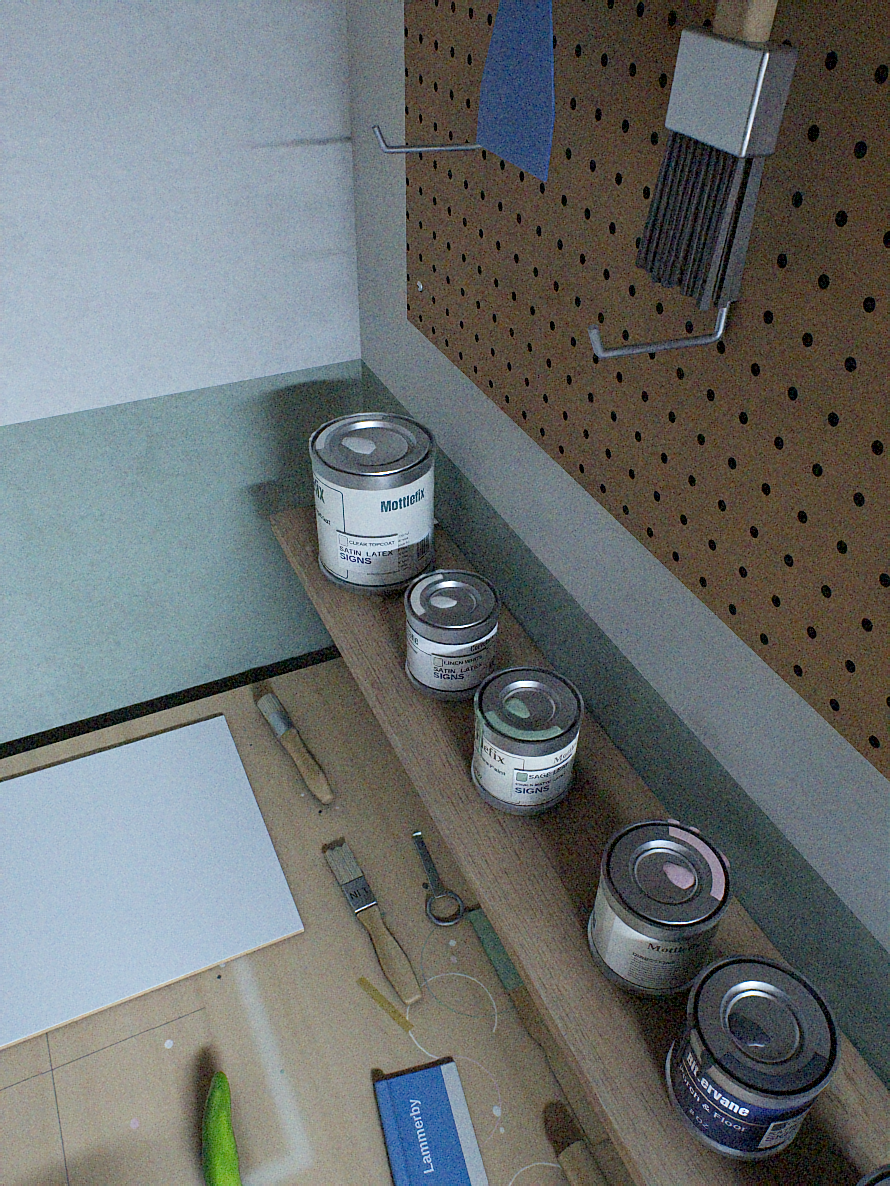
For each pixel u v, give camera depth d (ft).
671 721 2.070
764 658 1.597
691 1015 1.548
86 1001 2.786
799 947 1.854
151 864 3.151
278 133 2.786
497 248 2.072
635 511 1.843
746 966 1.617
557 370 1.974
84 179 2.638
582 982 1.843
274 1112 2.576
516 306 2.062
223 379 3.170
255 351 3.160
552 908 1.967
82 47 2.455
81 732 3.802
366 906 3.031
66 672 3.598
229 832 3.255
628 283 1.670
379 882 3.135
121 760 3.493
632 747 2.265
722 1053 1.502
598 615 2.247
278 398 3.300
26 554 3.236
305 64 2.708
